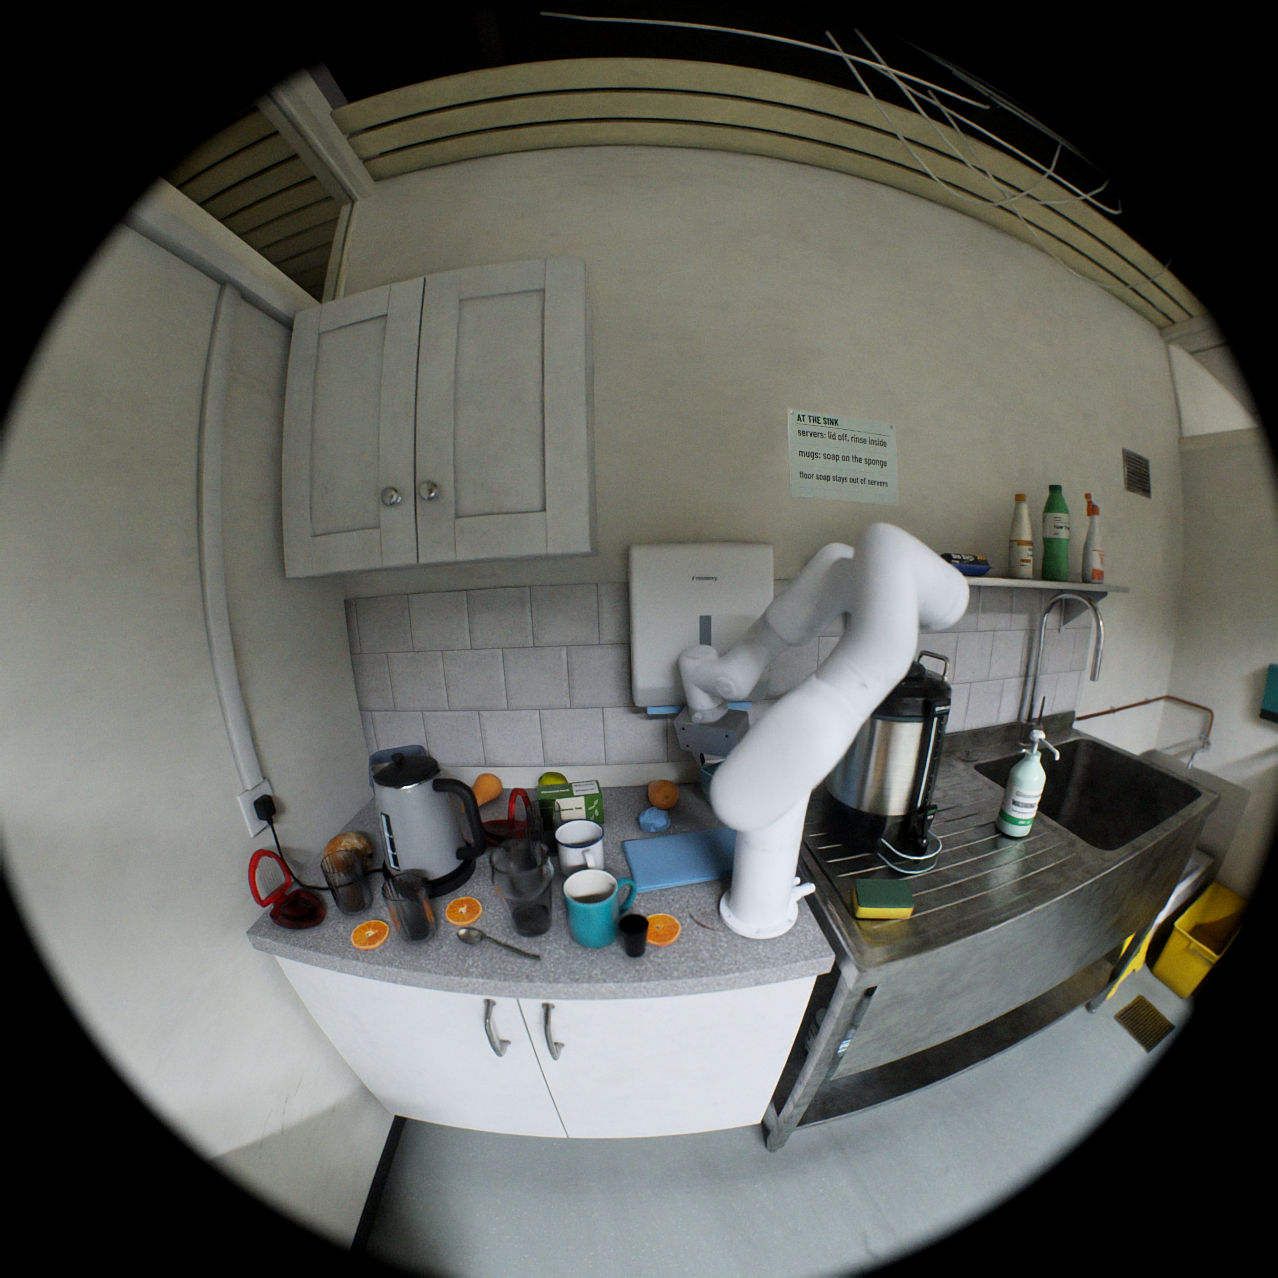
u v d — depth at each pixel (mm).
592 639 976
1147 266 545
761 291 836
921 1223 340
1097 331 828
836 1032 515
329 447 642
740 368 876
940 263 807
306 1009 563
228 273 382
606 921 542
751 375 880
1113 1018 621
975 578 778
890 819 684
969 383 884
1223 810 747
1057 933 500
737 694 703
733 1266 355
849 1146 614
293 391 607
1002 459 927
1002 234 768
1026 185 533
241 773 560
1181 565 1013
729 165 747
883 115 451
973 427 909
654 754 1035
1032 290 810
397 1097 610
